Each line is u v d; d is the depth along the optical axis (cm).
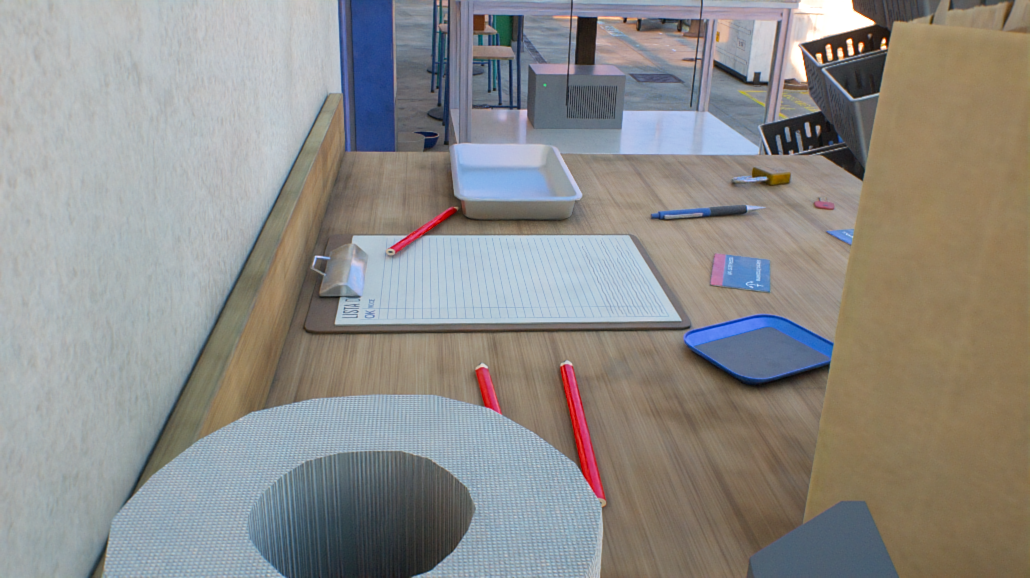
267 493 11.7
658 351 70.3
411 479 12.7
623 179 114.9
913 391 39.0
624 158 124.6
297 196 77.7
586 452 55.6
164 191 44.4
